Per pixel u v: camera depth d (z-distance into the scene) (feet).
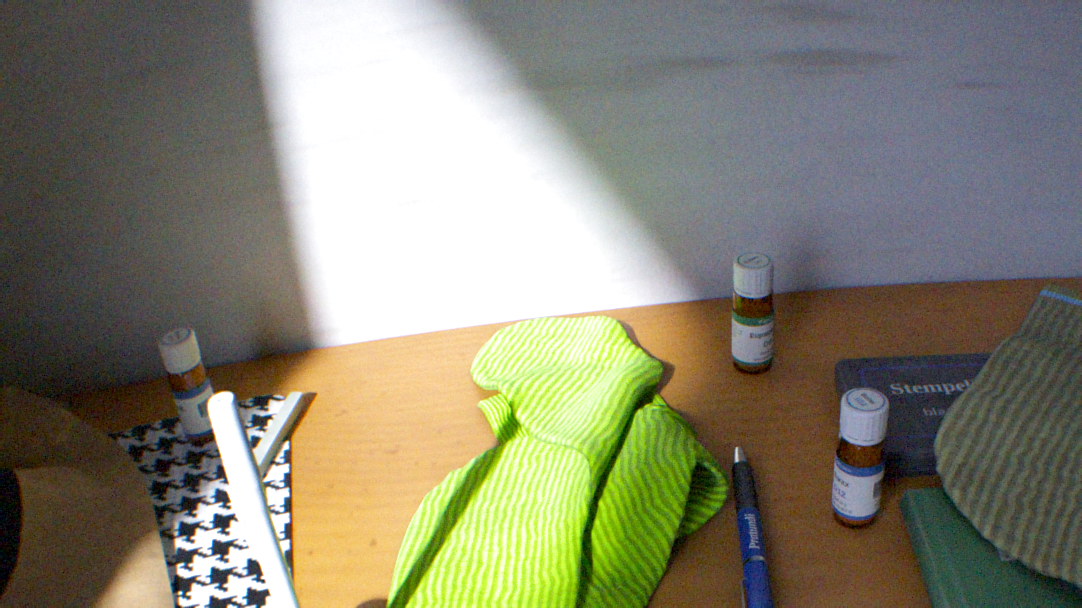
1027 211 2.014
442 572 1.539
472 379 1.895
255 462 1.093
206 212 1.777
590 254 1.972
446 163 1.804
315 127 1.711
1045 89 1.830
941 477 1.584
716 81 1.768
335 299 1.949
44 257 1.755
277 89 1.647
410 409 1.843
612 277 2.011
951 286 2.077
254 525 1.133
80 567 1.570
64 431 1.717
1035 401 1.694
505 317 2.036
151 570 1.551
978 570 1.467
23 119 1.555
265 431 1.813
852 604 1.504
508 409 1.796
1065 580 1.415
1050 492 1.551
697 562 1.568
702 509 1.600
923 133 1.879
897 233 2.021
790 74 1.774
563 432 1.638
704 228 1.967
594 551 1.548
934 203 1.984
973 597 1.433
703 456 1.528
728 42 1.720
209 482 1.726
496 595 1.501
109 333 1.898
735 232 1.980
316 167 1.763
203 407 1.749
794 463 1.711
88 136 1.617
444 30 1.633
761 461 1.716
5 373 1.899
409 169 1.799
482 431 1.792
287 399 1.830
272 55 1.602
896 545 1.581
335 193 1.805
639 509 1.534
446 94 1.715
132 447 1.807
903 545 1.580
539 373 1.829
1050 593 1.433
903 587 1.523
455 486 1.676
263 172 1.749
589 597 1.496
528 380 1.800
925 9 1.705
